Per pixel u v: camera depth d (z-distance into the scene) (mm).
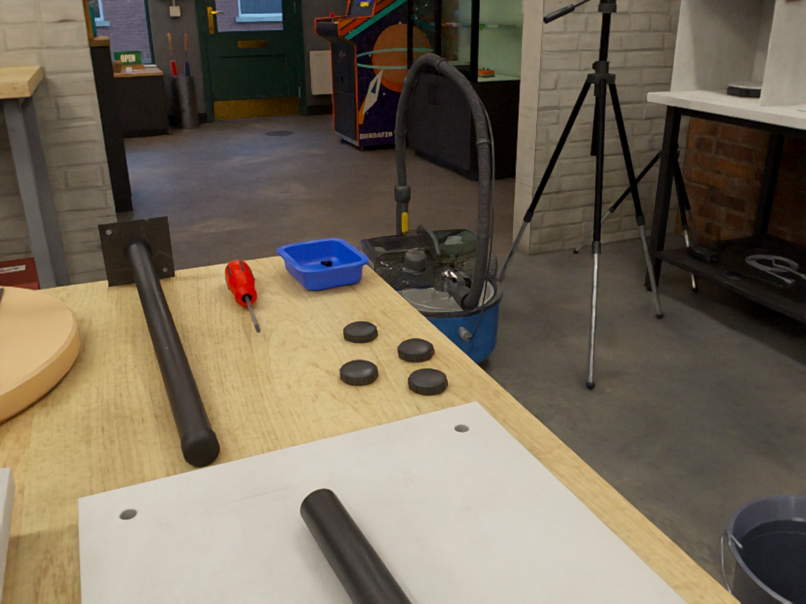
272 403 598
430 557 407
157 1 6364
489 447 509
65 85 2222
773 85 2163
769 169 2801
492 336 2078
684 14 2413
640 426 1887
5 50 2124
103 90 3616
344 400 602
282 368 656
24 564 423
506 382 2116
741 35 2543
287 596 380
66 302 806
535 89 2928
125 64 6336
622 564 400
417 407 590
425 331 727
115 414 583
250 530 429
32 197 1836
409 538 422
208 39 6653
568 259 3125
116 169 3778
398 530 429
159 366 611
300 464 491
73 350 656
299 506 450
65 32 2170
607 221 3291
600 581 388
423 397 605
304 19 6930
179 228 3613
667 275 2934
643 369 2182
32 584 408
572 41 2882
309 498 422
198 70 6715
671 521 1536
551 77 2904
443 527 431
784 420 1903
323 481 474
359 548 380
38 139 2181
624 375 2148
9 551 433
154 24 6423
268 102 7082
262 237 3458
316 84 7107
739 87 2364
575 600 376
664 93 2491
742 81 2486
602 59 2051
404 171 2304
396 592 352
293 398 605
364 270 895
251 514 443
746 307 2618
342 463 492
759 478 1670
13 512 468
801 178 2780
